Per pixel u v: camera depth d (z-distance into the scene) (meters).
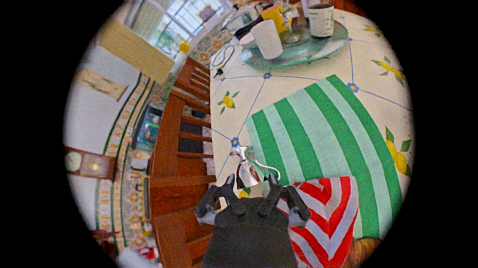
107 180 0.438
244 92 0.308
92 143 0.377
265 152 0.213
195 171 1.169
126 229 0.375
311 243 0.085
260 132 0.235
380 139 0.073
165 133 0.277
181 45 0.823
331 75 0.152
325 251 0.058
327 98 0.155
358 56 0.102
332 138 0.137
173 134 0.304
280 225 0.064
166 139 0.274
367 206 0.061
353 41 0.104
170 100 0.321
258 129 0.240
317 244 0.076
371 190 0.066
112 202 0.395
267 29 0.148
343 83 0.133
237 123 0.288
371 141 0.085
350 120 0.118
